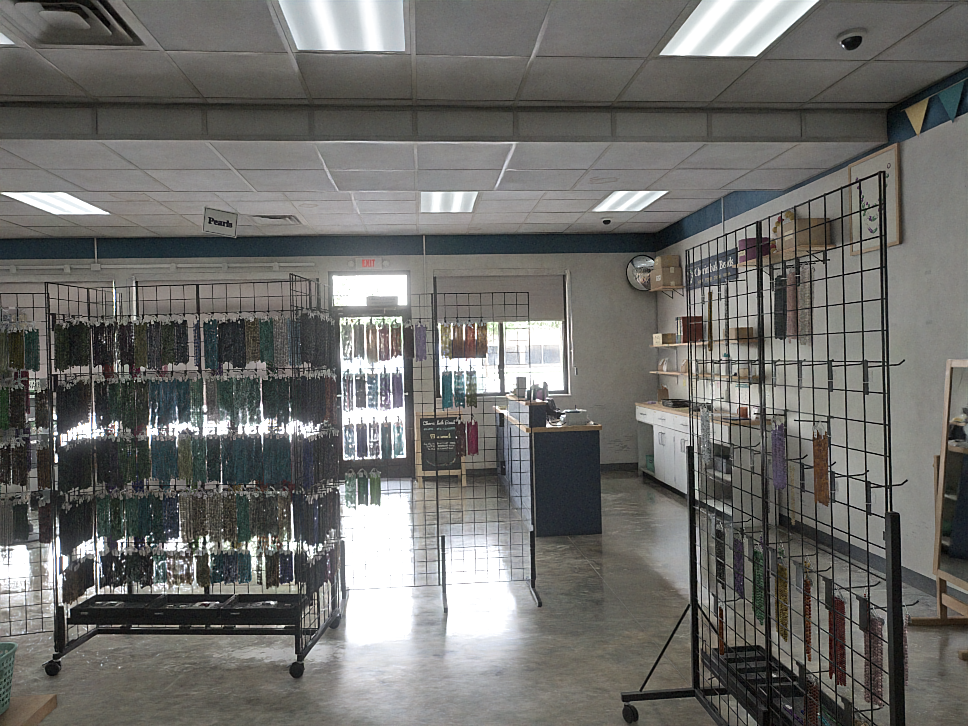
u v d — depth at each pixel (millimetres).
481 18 3140
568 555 5220
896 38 3465
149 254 8344
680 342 7466
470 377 4317
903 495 4437
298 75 3711
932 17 3257
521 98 4134
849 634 3669
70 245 8262
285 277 8495
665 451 7464
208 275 8412
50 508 3725
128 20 3086
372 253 8586
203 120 4103
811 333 1969
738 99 4243
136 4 2951
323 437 3599
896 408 4480
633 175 5167
